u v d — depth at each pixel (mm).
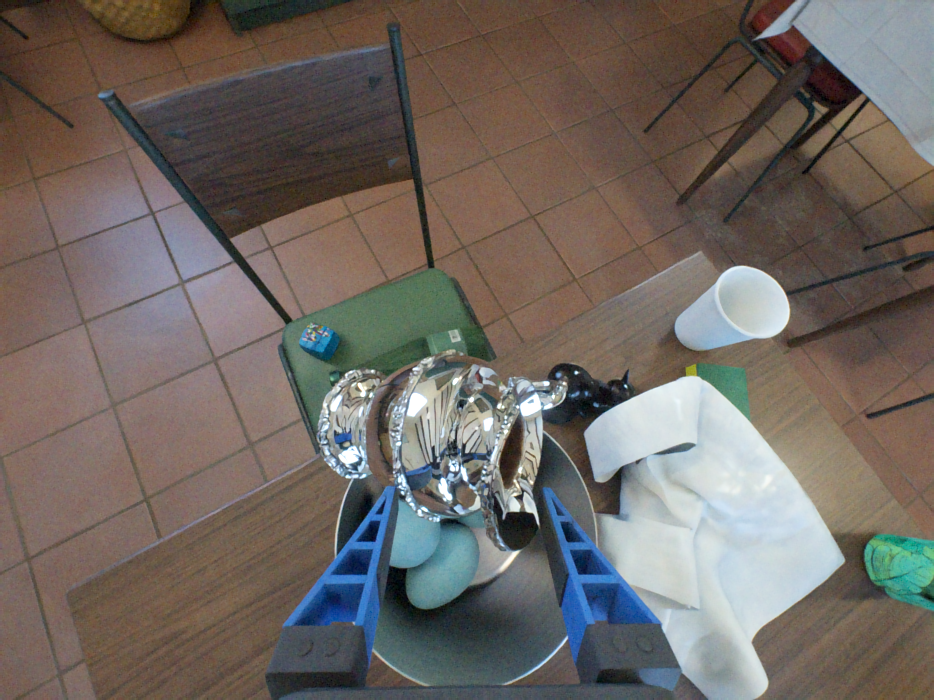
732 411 386
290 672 100
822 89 1071
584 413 406
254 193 544
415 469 169
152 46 1450
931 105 756
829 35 832
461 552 319
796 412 441
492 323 1253
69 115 1335
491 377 206
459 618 329
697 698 352
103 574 340
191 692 322
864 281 1427
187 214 1267
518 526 160
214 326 1170
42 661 909
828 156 1591
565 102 1550
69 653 917
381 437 179
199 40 1478
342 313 732
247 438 1089
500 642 296
